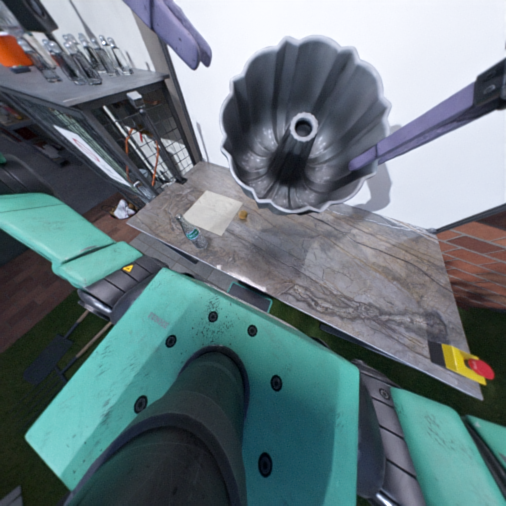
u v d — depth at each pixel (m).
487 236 0.648
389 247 0.557
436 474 0.088
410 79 0.327
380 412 0.115
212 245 0.549
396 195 0.549
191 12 0.388
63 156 1.924
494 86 0.086
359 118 0.187
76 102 0.389
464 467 0.085
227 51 0.421
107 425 0.089
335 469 0.081
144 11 0.092
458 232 0.695
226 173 0.796
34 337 0.998
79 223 0.176
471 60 0.280
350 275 0.494
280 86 0.202
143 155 1.205
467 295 0.996
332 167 0.243
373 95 0.168
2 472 0.700
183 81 0.542
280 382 0.100
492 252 0.696
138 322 0.118
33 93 0.409
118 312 0.138
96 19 0.522
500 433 0.093
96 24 0.536
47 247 0.147
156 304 0.126
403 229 0.605
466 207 0.483
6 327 1.026
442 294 0.465
